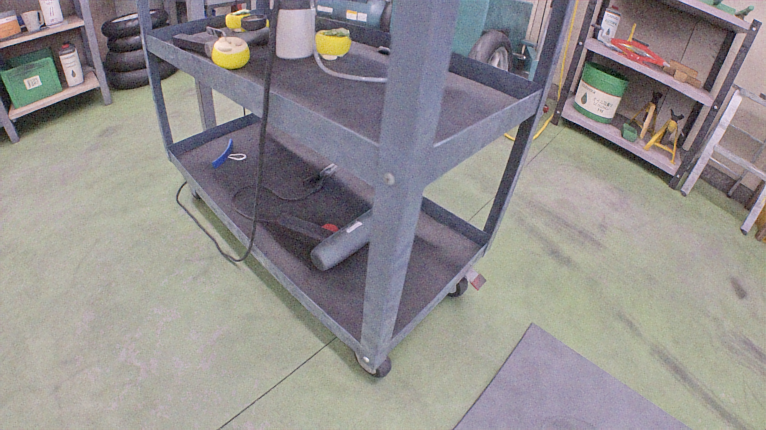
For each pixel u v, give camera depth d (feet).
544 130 5.151
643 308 2.553
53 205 2.639
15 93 3.323
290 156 2.921
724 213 4.130
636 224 3.526
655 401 1.865
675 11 4.113
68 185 2.907
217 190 2.471
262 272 2.491
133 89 5.052
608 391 1.927
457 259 2.221
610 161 4.713
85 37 4.701
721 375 1.989
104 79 4.262
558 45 1.366
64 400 1.403
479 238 2.329
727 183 4.631
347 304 1.870
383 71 1.738
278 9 0.855
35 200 2.644
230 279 2.394
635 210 3.756
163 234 2.618
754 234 3.795
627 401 1.858
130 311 2.007
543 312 2.478
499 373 2.039
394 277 1.143
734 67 3.057
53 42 4.333
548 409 1.841
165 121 2.554
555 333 2.331
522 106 1.385
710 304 2.617
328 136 1.015
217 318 2.127
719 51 3.879
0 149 3.289
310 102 1.343
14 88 3.281
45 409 1.320
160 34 2.116
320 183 2.583
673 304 2.602
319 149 1.075
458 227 2.414
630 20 4.732
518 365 2.090
